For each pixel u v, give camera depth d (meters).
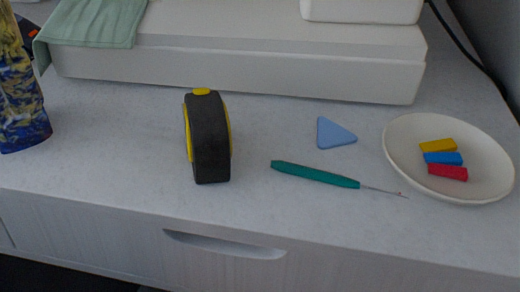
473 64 0.466
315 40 0.414
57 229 0.448
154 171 0.410
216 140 0.364
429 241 0.326
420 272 0.325
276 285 0.398
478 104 0.422
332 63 0.418
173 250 0.410
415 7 0.397
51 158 0.440
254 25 0.447
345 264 0.351
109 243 0.436
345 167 0.386
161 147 0.432
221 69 0.459
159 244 0.411
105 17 0.494
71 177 0.418
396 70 0.404
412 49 0.391
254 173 0.394
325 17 0.426
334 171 0.384
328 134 0.411
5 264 0.654
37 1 0.691
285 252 0.364
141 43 0.472
